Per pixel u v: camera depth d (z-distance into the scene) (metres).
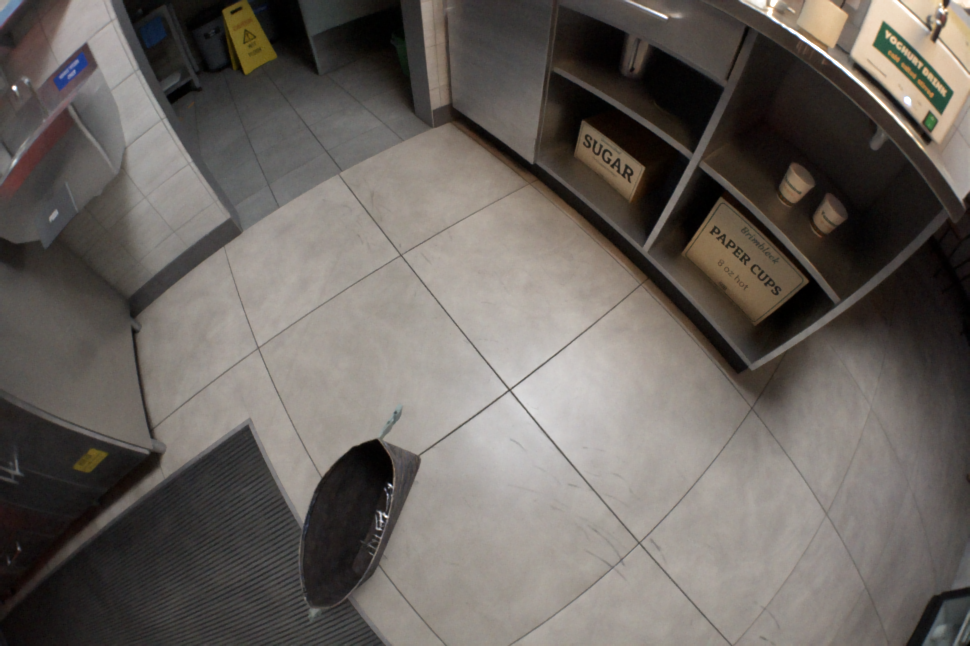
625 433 0.919
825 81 0.566
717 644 0.592
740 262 0.852
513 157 1.390
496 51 0.980
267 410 0.938
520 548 0.787
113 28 0.374
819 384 0.951
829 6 0.227
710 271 0.966
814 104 0.647
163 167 0.821
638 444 0.903
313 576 0.519
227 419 0.918
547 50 0.829
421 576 0.751
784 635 0.546
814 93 0.625
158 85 0.684
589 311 1.088
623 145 1.023
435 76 1.286
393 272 1.151
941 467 0.646
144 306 1.081
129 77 0.528
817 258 0.589
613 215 1.098
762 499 0.796
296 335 1.049
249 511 0.799
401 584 0.738
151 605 0.574
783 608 0.603
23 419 0.302
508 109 1.132
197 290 1.127
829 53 0.307
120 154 0.594
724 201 0.791
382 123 1.536
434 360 1.018
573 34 0.819
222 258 1.192
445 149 1.431
